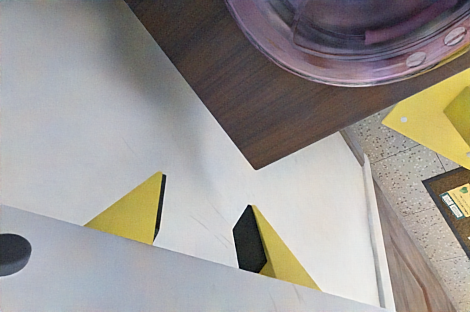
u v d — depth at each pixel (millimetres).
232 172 425
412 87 251
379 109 269
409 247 1205
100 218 83
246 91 295
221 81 297
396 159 1165
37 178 220
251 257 113
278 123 303
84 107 277
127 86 332
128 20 383
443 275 1393
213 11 264
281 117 299
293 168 604
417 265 1181
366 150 1181
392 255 940
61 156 241
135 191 101
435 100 1004
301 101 285
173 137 357
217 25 270
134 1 279
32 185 215
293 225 502
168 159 335
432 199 1209
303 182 614
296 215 526
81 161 253
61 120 254
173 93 393
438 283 1386
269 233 119
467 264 1325
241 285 56
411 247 1238
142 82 354
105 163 270
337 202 730
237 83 293
